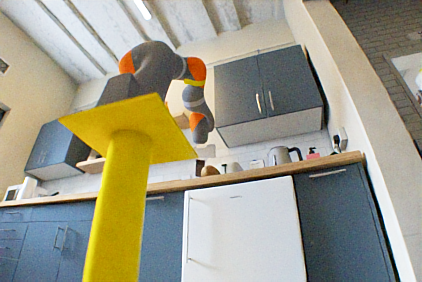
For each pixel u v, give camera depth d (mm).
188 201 1146
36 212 1641
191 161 2088
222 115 1811
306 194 1033
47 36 2867
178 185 1258
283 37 2492
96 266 477
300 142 1806
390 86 1744
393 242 777
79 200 1523
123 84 670
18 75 2666
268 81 1819
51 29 2710
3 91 2453
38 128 2860
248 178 1151
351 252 843
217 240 1040
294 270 863
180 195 1269
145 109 600
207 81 2547
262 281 884
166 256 1118
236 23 2761
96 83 3487
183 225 1174
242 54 2537
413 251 646
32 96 2834
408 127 1533
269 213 1020
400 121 871
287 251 910
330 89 1415
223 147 2050
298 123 1724
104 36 2944
